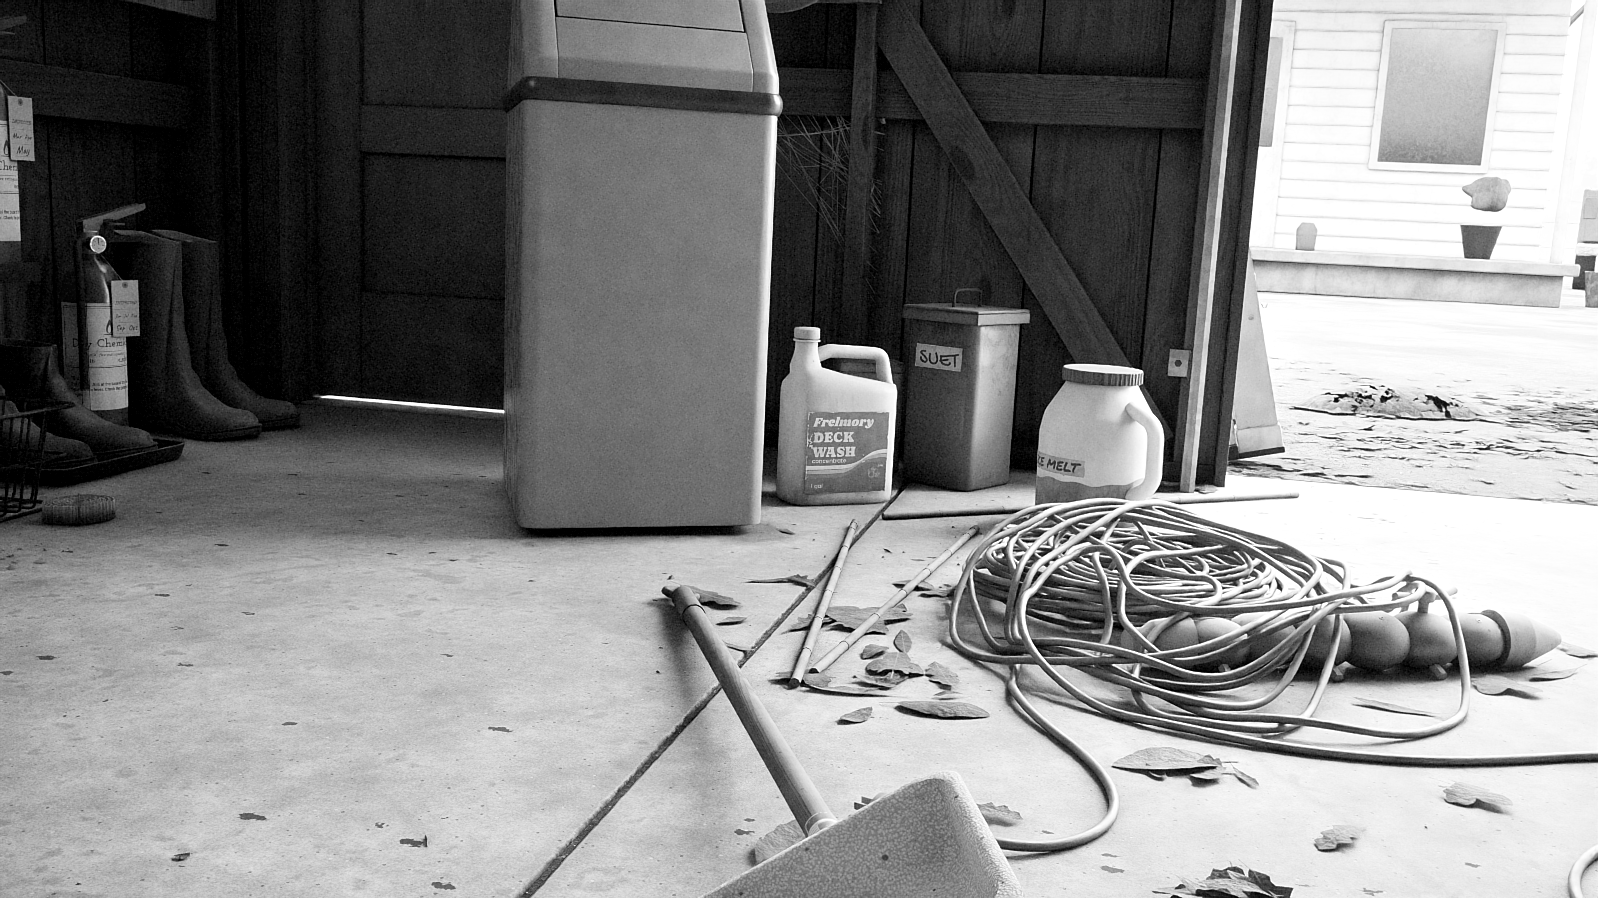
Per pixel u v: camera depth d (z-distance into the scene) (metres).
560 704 1.323
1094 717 1.358
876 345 2.838
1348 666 1.560
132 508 2.031
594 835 1.052
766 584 1.785
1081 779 1.204
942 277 2.788
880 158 2.778
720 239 1.960
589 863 1.007
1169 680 1.481
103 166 2.789
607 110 1.888
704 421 2.000
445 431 2.827
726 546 1.976
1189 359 2.571
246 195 3.031
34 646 1.414
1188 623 1.498
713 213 1.951
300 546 1.861
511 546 1.916
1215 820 1.133
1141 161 2.667
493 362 3.044
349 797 1.097
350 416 2.957
